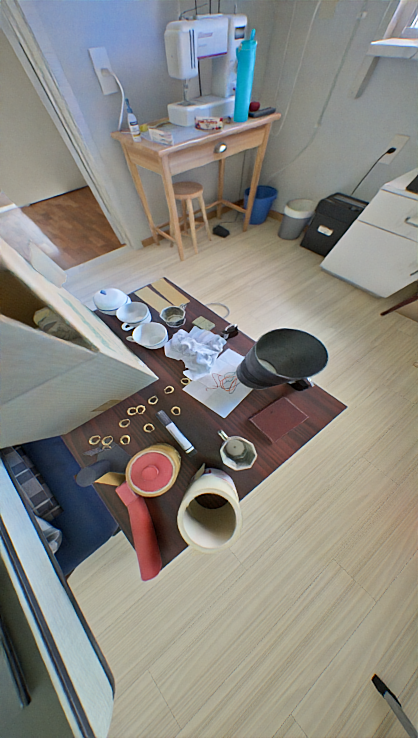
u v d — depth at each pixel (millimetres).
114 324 521
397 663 632
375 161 1106
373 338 1182
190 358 446
